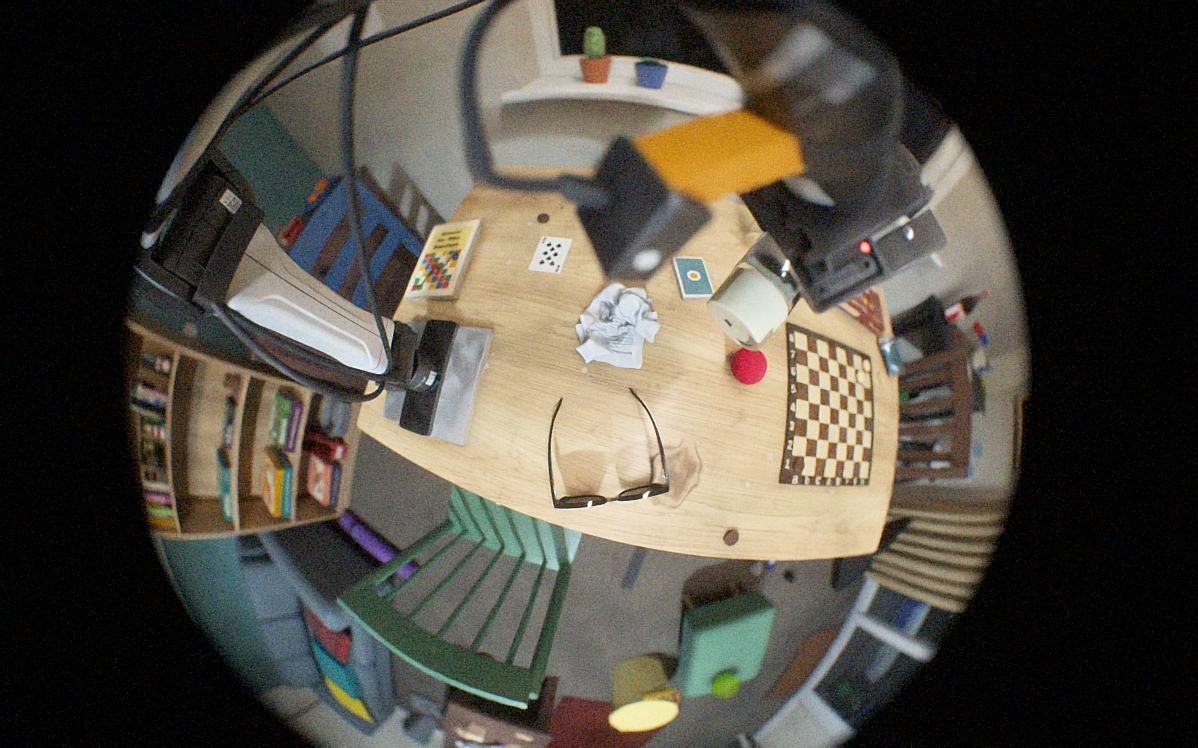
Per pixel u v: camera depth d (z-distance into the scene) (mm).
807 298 99
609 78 380
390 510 1072
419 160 650
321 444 1039
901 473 330
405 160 643
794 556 277
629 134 482
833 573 726
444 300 443
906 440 776
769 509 309
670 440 353
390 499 1088
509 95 385
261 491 588
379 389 191
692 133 52
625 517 332
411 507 1072
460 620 898
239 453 495
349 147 50
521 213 481
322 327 145
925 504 436
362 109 366
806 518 292
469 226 458
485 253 461
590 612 892
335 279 473
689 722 535
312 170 555
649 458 350
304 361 691
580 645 837
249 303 72
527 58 331
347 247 480
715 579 876
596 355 356
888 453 284
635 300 352
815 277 81
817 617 666
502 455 367
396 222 601
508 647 846
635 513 333
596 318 405
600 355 385
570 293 421
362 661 463
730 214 447
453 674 183
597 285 421
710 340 383
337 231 667
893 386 316
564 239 451
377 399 408
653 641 812
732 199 564
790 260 96
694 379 371
